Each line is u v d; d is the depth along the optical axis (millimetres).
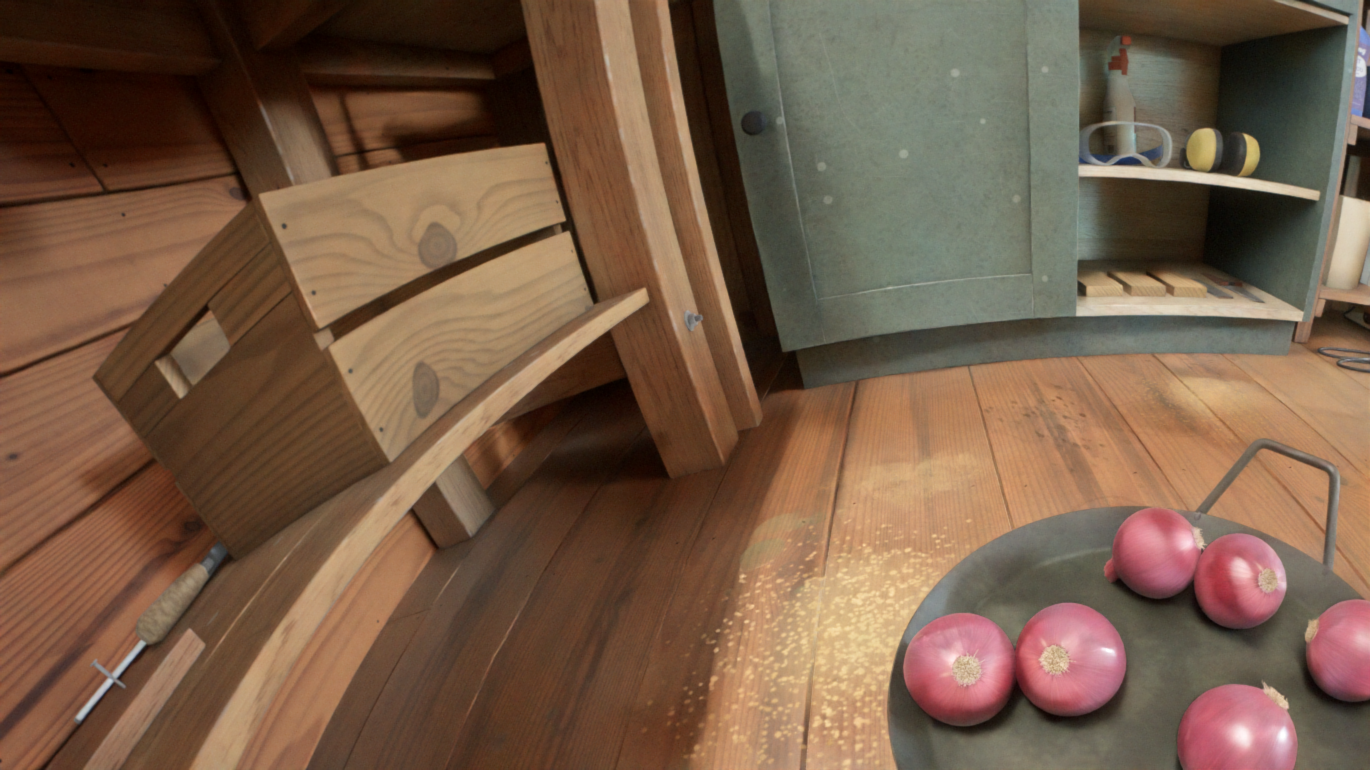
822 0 379
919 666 341
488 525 646
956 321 756
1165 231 1043
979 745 376
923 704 351
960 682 333
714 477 652
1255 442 464
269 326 113
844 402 780
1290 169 710
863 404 769
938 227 651
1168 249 1076
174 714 79
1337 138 581
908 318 739
